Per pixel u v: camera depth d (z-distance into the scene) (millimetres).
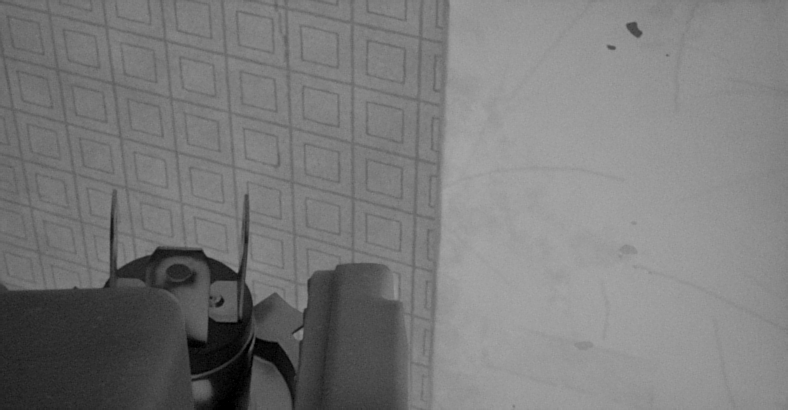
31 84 1606
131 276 196
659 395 510
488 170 480
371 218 1524
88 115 1600
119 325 117
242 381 197
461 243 504
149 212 1654
